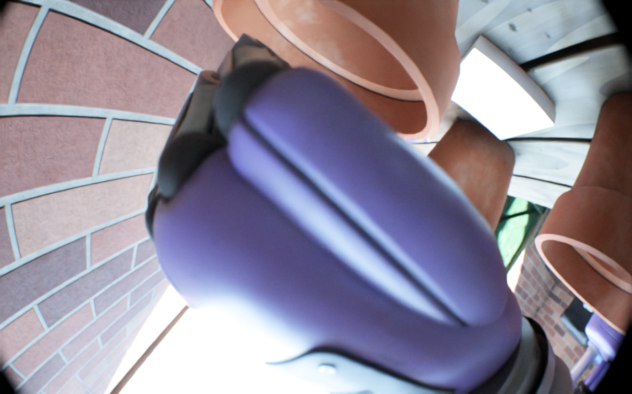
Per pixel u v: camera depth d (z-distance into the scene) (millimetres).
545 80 73
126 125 173
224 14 80
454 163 210
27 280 72
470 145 203
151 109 197
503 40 82
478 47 96
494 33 83
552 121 82
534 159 157
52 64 57
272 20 114
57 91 74
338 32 133
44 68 51
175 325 789
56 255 122
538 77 78
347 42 136
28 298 69
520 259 1100
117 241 241
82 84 95
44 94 62
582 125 60
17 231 63
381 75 133
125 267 286
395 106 128
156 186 55
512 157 185
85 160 137
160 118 221
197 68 226
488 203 184
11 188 52
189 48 190
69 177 122
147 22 118
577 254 63
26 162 65
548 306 1037
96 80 107
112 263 243
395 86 124
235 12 87
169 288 574
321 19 125
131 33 111
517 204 1088
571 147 86
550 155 125
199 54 212
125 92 148
